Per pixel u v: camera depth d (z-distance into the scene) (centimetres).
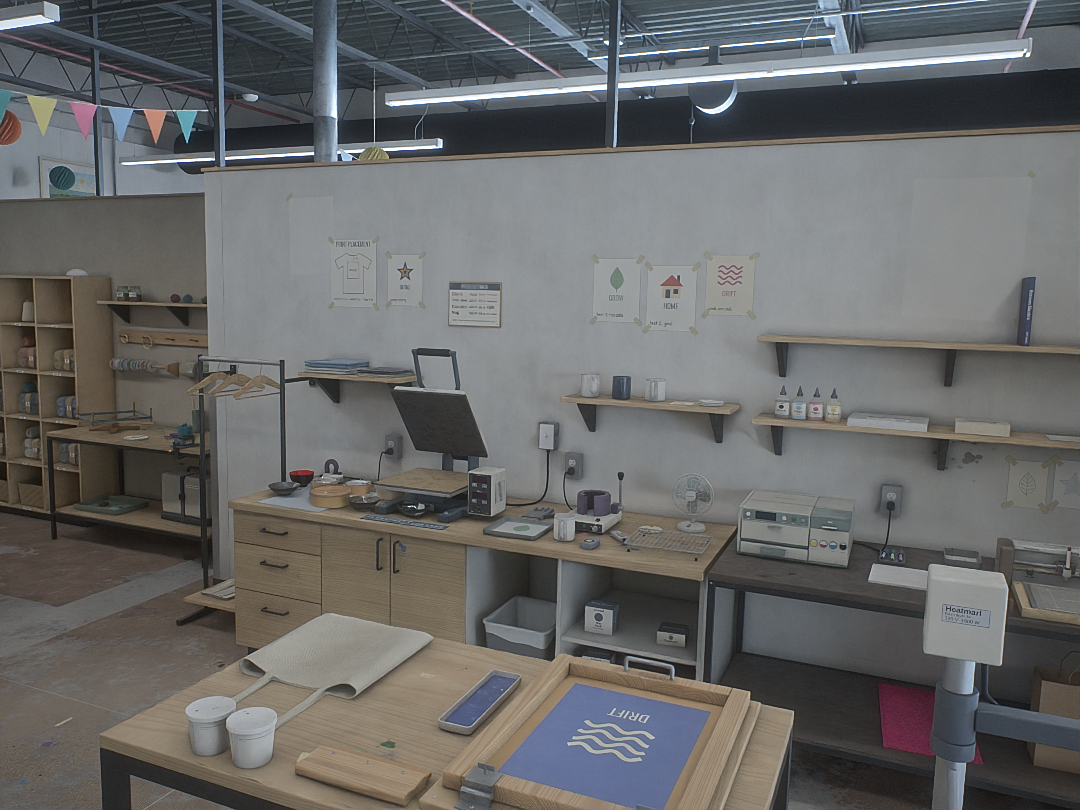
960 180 324.3
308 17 700.2
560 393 398.9
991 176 320.1
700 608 315.0
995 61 690.2
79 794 300.6
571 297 391.8
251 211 459.7
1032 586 290.2
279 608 393.2
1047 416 320.9
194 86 902.3
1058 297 315.6
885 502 342.4
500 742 171.1
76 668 399.2
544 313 398.0
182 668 401.7
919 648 347.5
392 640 219.3
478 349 413.7
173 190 963.8
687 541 345.8
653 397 363.4
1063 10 635.9
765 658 369.8
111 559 559.1
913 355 337.1
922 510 341.7
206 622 457.6
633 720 183.7
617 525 367.6
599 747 172.4
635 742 174.7
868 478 348.6
